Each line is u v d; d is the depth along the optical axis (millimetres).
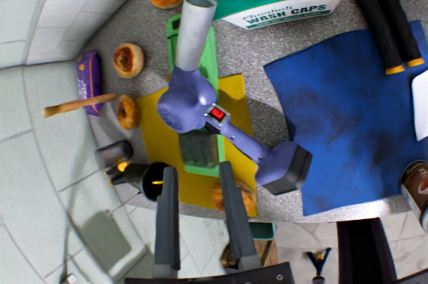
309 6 171
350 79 228
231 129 268
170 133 420
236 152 359
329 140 272
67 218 468
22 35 247
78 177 537
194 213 478
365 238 603
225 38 296
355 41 204
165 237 124
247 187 362
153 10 336
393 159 224
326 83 248
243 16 194
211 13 162
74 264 437
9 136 329
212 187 381
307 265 1447
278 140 315
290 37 250
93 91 462
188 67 227
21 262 273
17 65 339
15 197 321
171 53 325
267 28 260
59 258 397
